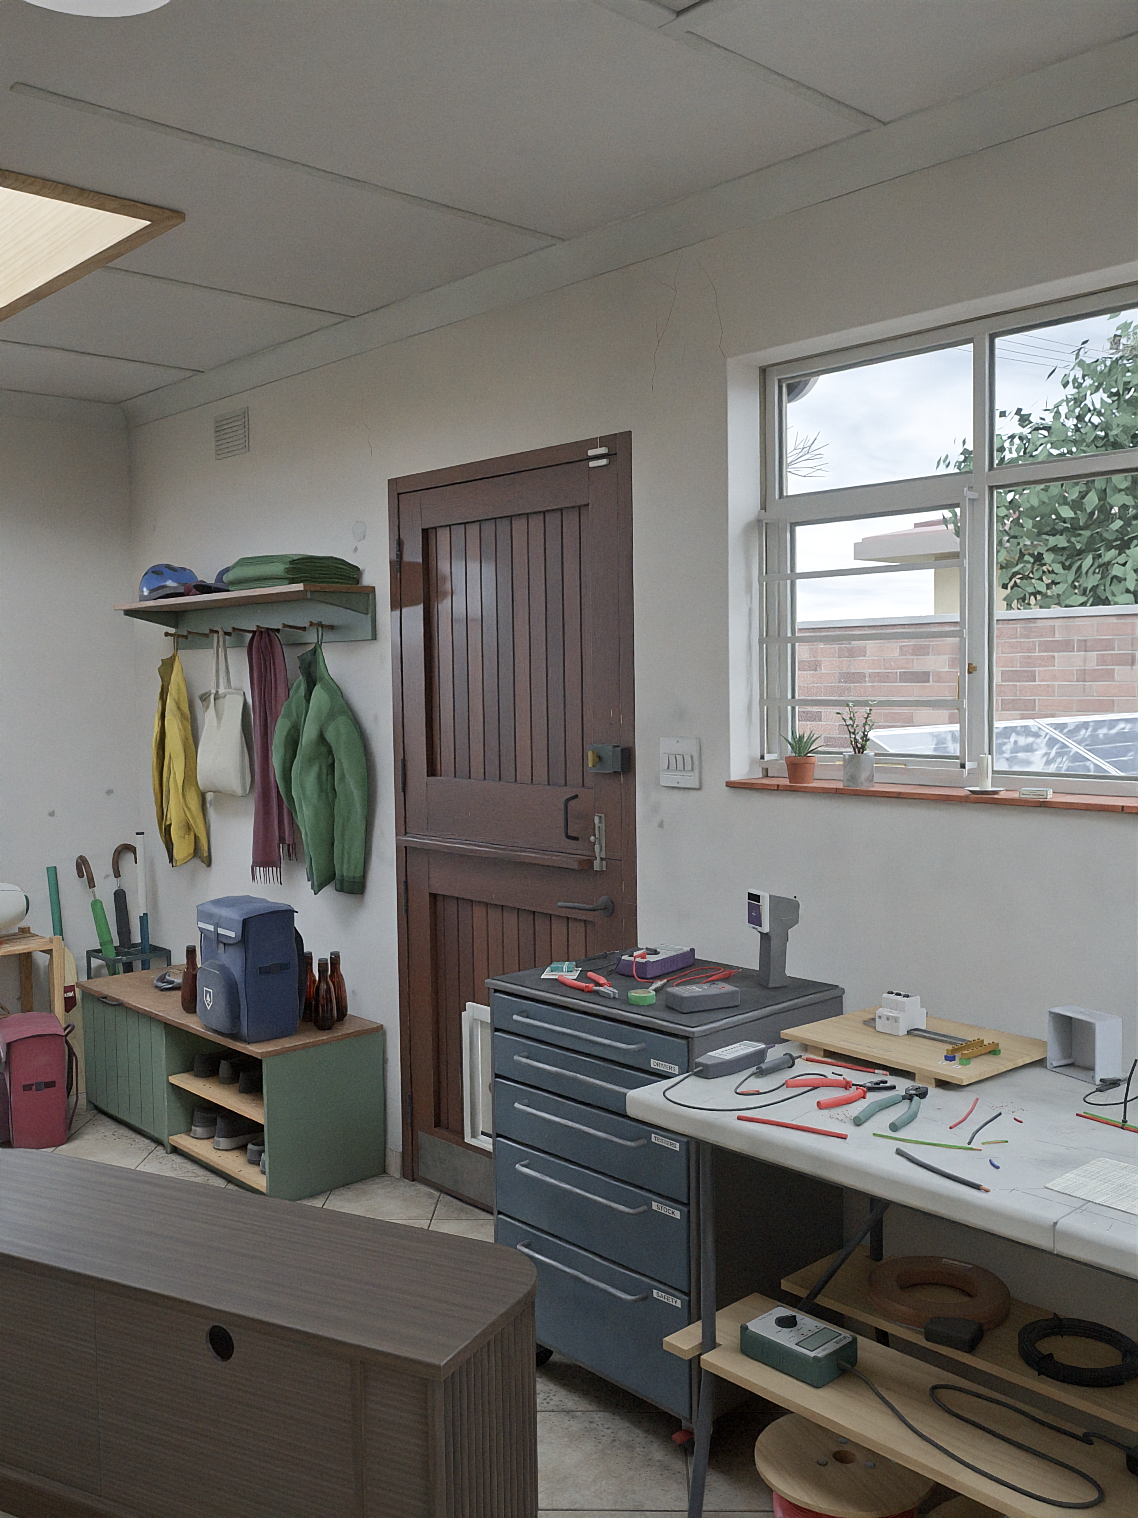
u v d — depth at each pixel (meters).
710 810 3.084
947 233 2.574
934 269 2.597
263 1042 3.880
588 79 2.366
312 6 2.096
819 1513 2.159
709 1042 2.490
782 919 2.749
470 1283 2.229
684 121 2.552
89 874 4.958
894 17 2.158
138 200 2.928
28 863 4.956
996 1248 2.602
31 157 2.680
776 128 2.591
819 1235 2.742
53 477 4.974
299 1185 3.894
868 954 2.787
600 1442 2.643
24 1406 2.390
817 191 2.775
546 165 2.761
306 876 4.372
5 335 4.042
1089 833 2.425
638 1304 2.595
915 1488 2.165
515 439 3.516
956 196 2.556
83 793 5.089
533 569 3.528
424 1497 2.004
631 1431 2.680
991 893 2.573
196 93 2.400
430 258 3.361
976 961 2.604
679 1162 2.497
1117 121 2.324
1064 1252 1.707
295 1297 2.188
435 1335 2.055
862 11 2.137
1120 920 2.391
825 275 2.782
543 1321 2.806
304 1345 2.079
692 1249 2.489
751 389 3.045
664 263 3.107
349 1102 4.003
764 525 3.091
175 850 4.834
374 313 3.833
